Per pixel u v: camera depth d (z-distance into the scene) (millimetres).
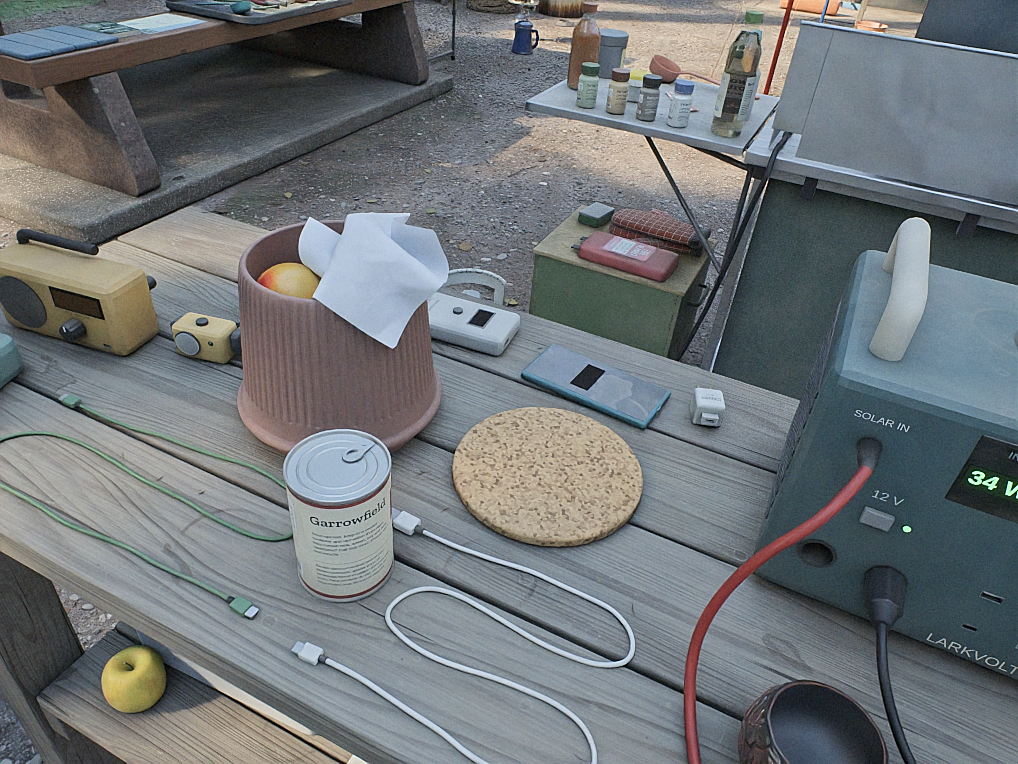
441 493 671
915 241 532
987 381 480
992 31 1275
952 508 494
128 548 592
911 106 1353
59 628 975
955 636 545
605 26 6442
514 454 702
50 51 2411
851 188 1472
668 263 1885
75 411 724
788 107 1445
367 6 3749
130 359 798
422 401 701
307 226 649
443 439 731
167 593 565
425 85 4255
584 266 1927
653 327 1933
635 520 663
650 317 1922
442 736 489
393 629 550
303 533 532
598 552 629
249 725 960
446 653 541
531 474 682
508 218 3082
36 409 722
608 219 2143
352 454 547
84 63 2511
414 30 4107
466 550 614
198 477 665
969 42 1297
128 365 789
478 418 761
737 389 836
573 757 487
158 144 3210
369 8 3768
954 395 465
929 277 597
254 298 607
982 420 456
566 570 611
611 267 1914
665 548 638
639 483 683
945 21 1296
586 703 518
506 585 594
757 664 553
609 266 1915
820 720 499
